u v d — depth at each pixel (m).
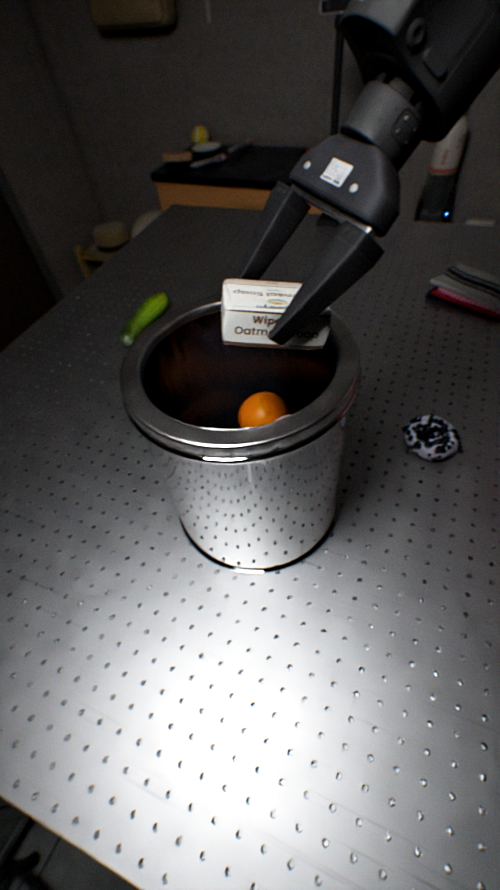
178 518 0.601
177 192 1.463
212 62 1.416
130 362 0.413
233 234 1.172
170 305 0.969
